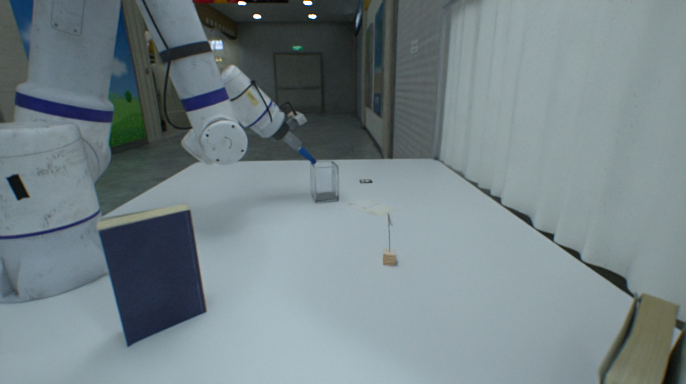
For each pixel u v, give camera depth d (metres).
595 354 0.436
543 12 0.799
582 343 0.454
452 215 0.903
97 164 0.683
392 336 0.468
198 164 1.498
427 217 0.890
